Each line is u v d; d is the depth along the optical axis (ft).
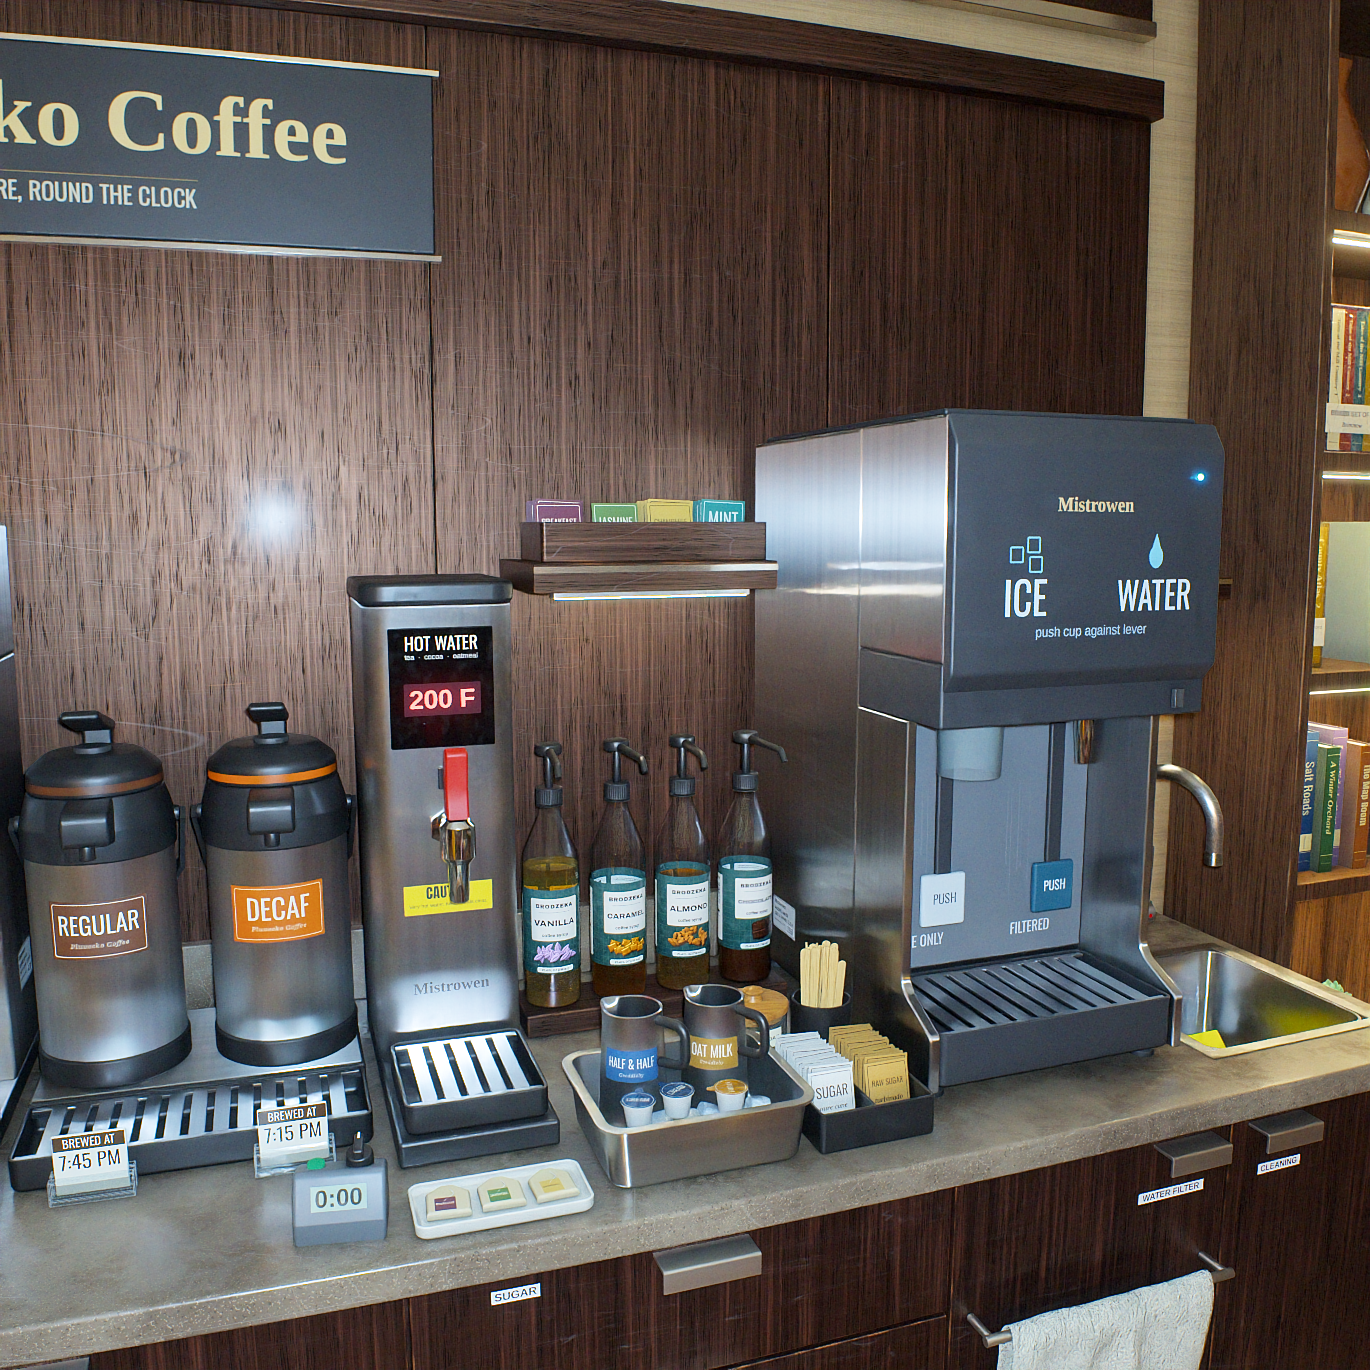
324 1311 3.378
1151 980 4.817
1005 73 5.870
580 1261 3.624
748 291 5.677
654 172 5.459
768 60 5.486
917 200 5.904
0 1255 3.427
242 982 4.407
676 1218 3.714
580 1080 4.121
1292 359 5.946
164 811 4.345
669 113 5.447
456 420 5.309
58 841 4.105
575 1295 3.705
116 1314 3.189
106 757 4.215
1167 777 5.706
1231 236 6.279
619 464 5.576
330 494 5.172
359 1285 3.403
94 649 4.936
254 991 4.403
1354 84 6.751
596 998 5.180
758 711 5.737
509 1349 3.655
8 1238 3.514
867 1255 4.048
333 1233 3.531
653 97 5.414
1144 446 4.252
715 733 5.899
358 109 4.956
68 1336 3.150
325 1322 3.451
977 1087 4.542
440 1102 3.997
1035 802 5.084
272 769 4.332
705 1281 3.724
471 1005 4.588
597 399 5.504
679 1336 3.847
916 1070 4.433
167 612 5.013
